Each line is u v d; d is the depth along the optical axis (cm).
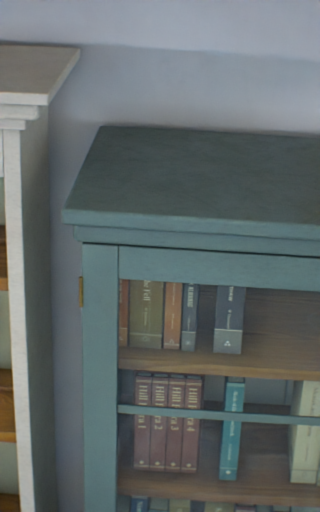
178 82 151.8
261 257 124.3
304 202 125.8
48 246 160.0
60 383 177.5
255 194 127.7
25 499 159.4
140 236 123.3
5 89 125.3
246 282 126.0
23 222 138.4
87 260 126.3
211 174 133.7
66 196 161.5
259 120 153.4
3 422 156.5
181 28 148.0
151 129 150.5
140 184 129.5
